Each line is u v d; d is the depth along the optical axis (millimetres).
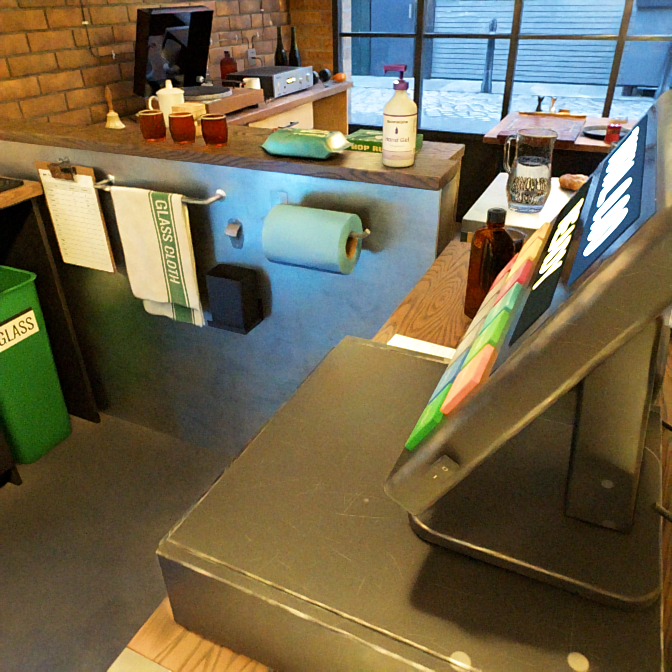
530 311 350
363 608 461
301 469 596
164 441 2095
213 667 533
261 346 1696
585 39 3173
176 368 1916
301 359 1652
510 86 3427
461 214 3946
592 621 449
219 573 492
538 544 487
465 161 3765
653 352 410
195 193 1531
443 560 499
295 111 3091
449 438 352
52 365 1979
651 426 644
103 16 2491
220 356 1794
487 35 3368
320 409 681
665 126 382
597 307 274
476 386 347
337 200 1359
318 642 465
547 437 602
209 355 1814
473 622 450
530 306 361
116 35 2573
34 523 1781
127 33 2625
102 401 2204
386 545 513
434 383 721
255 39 3497
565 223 473
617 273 264
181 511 1811
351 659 455
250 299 1557
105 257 1769
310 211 1291
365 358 773
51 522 1783
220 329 1737
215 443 2020
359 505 553
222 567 497
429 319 1084
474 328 495
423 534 508
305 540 519
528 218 1427
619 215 312
